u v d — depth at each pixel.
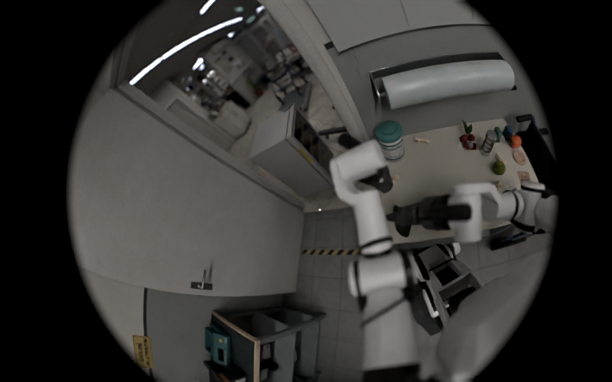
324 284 1.382
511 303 0.067
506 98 0.310
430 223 0.324
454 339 0.107
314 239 1.645
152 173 0.605
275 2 0.240
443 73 0.296
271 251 1.309
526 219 0.175
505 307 0.071
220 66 3.612
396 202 0.594
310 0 0.237
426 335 0.750
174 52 1.606
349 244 1.433
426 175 0.564
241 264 1.033
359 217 0.329
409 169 0.614
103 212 0.348
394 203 0.597
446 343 0.118
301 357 1.005
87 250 0.234
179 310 0.638
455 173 0.495
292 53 3.146
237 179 1.119
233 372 0.470
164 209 0.652
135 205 0.510
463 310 0.151
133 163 0.508
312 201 1.865
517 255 0.560
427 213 0.328
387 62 0.397
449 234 0.437
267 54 4.672
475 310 0.122
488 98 0.363
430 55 0.327
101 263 0.287
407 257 0.261
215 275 0.845
